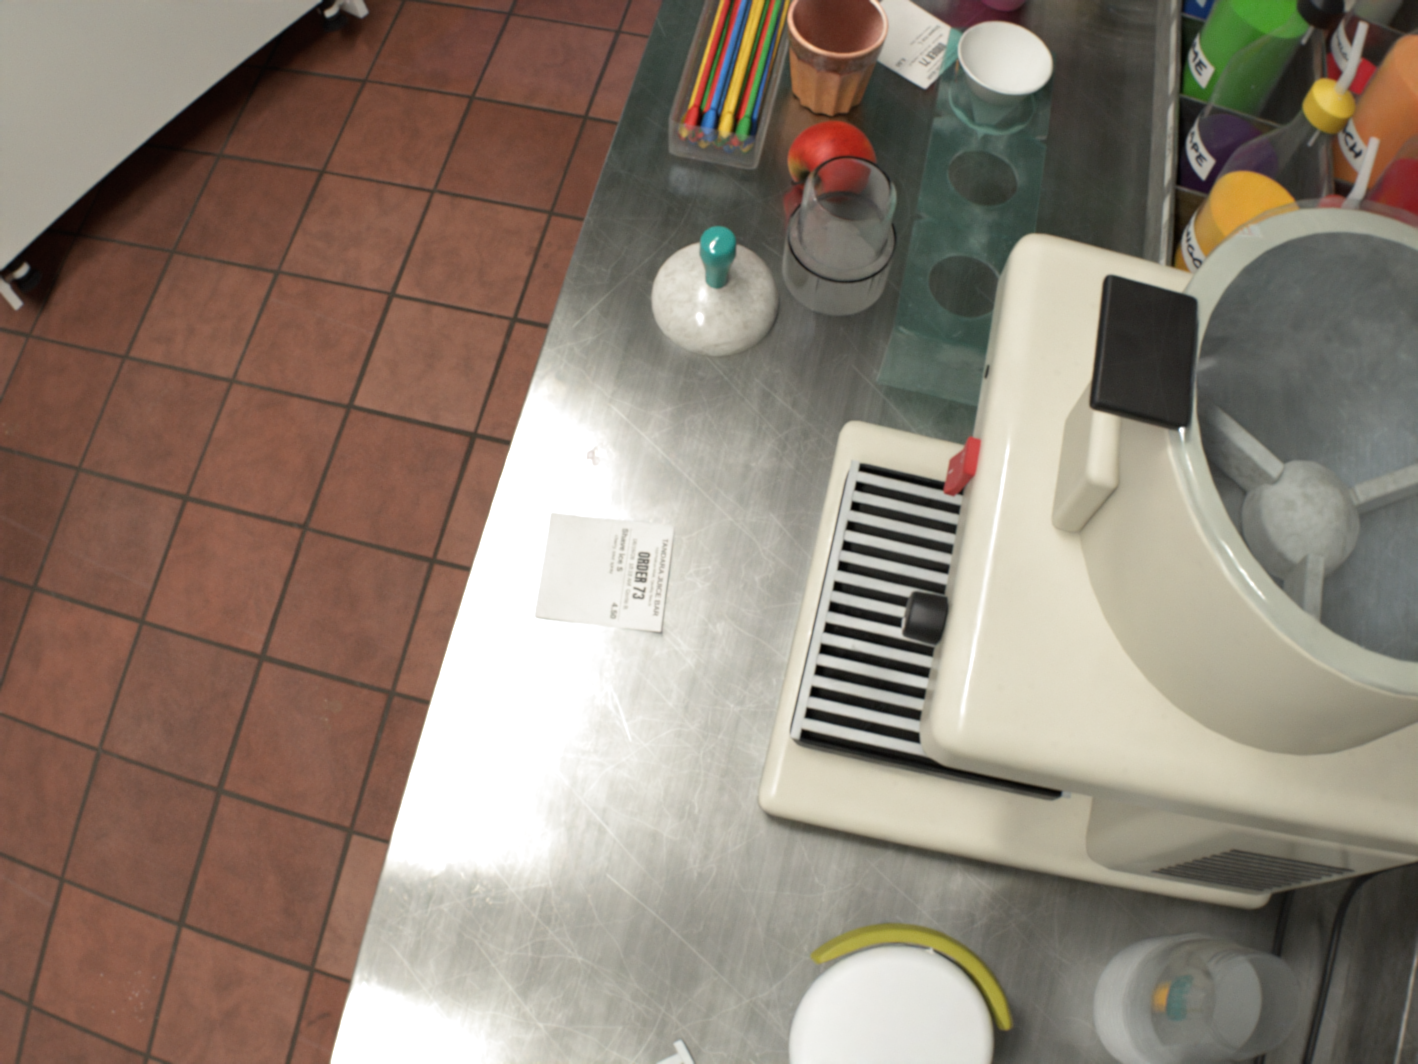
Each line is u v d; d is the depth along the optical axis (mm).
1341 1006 814
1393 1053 713
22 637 1807
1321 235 511
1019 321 626
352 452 1922
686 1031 811
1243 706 512
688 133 1034
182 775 1744
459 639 902
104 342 1982
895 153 1052
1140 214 1039
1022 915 841
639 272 1007
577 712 886
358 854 1715
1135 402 465
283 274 2031
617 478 946
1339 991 818
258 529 1876
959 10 1113
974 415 969
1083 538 579
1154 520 495
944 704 562
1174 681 541
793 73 1040
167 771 1747
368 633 1825
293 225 2061
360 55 2192
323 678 1800
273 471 1908
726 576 922
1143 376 469
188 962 1651
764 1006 818
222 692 1789
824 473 951
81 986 1629
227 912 1679
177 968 1647
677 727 883
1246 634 466
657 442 957
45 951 1644
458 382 1965
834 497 901
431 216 2070
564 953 828
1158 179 1013
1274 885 728
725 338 968
